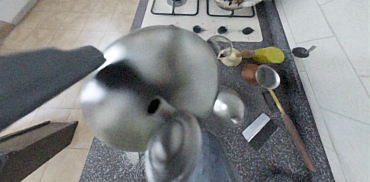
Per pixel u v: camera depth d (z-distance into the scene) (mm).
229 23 441
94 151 284
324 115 256
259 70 367
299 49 232
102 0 1598
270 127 280
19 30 1385
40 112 1023
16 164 628
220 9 471
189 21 445
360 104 202
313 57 286
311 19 296
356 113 207
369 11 197
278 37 390
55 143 816
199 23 441
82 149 915
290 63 336
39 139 737
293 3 353
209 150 53
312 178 262
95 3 1574
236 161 277
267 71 330
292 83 326
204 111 55
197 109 51
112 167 272
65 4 1565
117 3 1576
